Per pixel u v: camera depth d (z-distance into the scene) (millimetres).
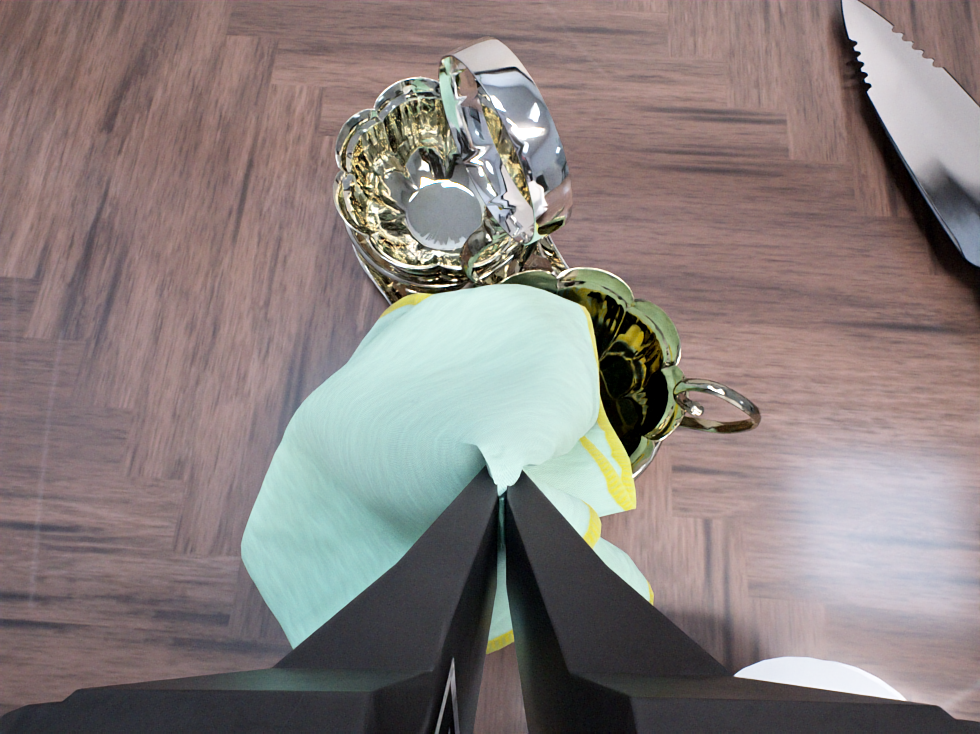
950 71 295
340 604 225
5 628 231
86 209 282
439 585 83
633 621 77
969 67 296
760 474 242
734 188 279
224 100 298
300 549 223
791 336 259
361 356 200
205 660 226
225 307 267
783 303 263
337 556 227
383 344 198
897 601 228
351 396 183
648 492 241
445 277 233
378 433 160
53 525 241
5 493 245
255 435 250
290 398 254
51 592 234
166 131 293
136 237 277
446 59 144
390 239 245
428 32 307
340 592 226
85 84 301
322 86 299
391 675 62
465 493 109
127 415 253
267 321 264
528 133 129
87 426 252
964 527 236
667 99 294
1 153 291
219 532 239
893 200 276
